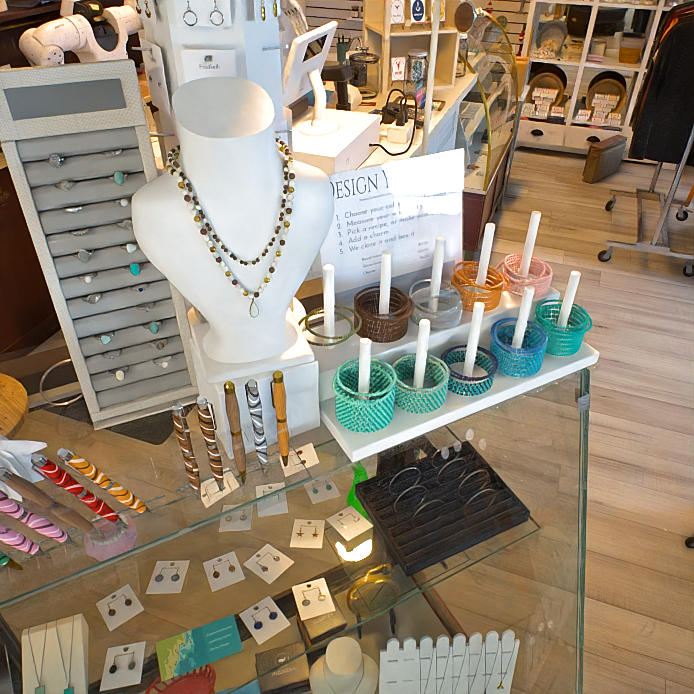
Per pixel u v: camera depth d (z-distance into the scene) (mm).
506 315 797
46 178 571
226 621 859
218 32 580
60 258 611
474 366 771
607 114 4902
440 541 943
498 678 1205
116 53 2188
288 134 730
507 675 1203
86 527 555
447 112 2374
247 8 578
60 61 2040
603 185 4526
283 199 532
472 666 1180
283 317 634
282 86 688
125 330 671
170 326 687
